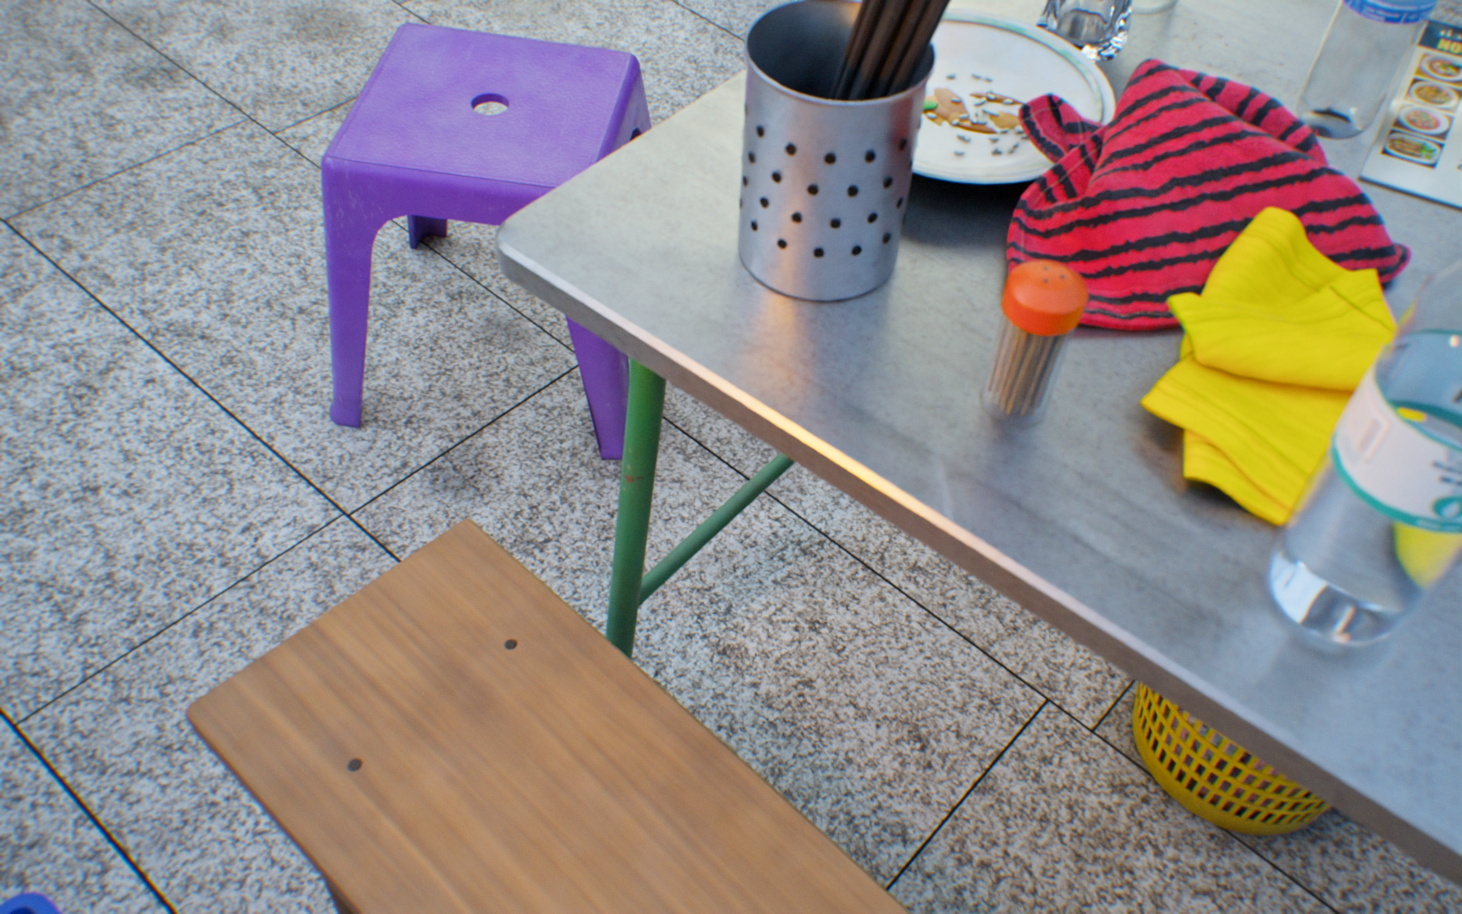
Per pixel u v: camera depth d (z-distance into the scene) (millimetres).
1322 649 574
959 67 860
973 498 619
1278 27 931
